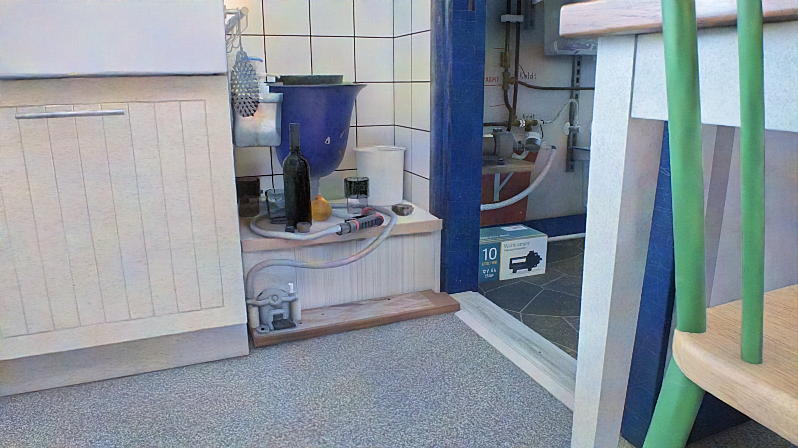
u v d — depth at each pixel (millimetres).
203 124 1117
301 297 1533
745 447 963
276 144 1233
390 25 1868
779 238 960
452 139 1552
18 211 1023
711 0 471
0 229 1017
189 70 1052
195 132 1115
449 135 1557
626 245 674
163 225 1133
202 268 1185
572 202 2290
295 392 1168
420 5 1654
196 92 1098
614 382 730
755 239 362
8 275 1041
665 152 850
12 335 1068
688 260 426
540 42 2051
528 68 2057
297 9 1740
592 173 692
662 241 874
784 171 921
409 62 1776
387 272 1619
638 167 649
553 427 1040
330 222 1626
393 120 1954
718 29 508
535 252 1853
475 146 1600
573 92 2140
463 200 1613
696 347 420
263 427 1047
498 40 1982
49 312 1085
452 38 1481
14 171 1005
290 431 1035
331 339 1412
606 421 745
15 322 1064
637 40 603
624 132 633
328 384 1200
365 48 1854
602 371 716
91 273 1100
